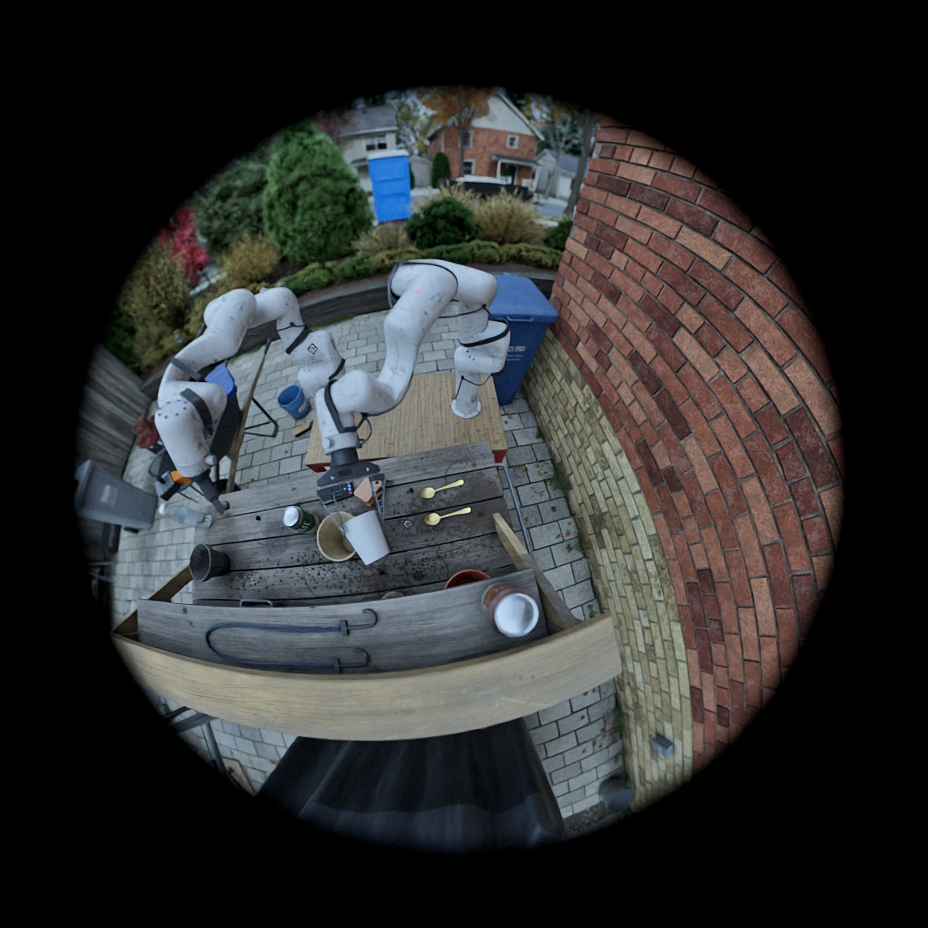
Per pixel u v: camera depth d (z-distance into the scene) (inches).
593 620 9.97
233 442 52.76
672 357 24.30
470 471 28.76
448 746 28.40
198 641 10.56
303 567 22.93
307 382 26.49
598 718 38.77
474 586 14.49
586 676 8.37
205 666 6.98
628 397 35.39
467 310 20.49
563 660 8.80
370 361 84.85
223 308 11.31
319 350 23.39
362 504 26.38
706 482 22.90
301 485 26.97
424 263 13.67
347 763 22.57
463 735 32.54
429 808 14.46
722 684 15.38
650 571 34.90
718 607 19.95
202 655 10.12
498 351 25.01
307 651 11.95
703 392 21.03
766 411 13.14
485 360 27.30
